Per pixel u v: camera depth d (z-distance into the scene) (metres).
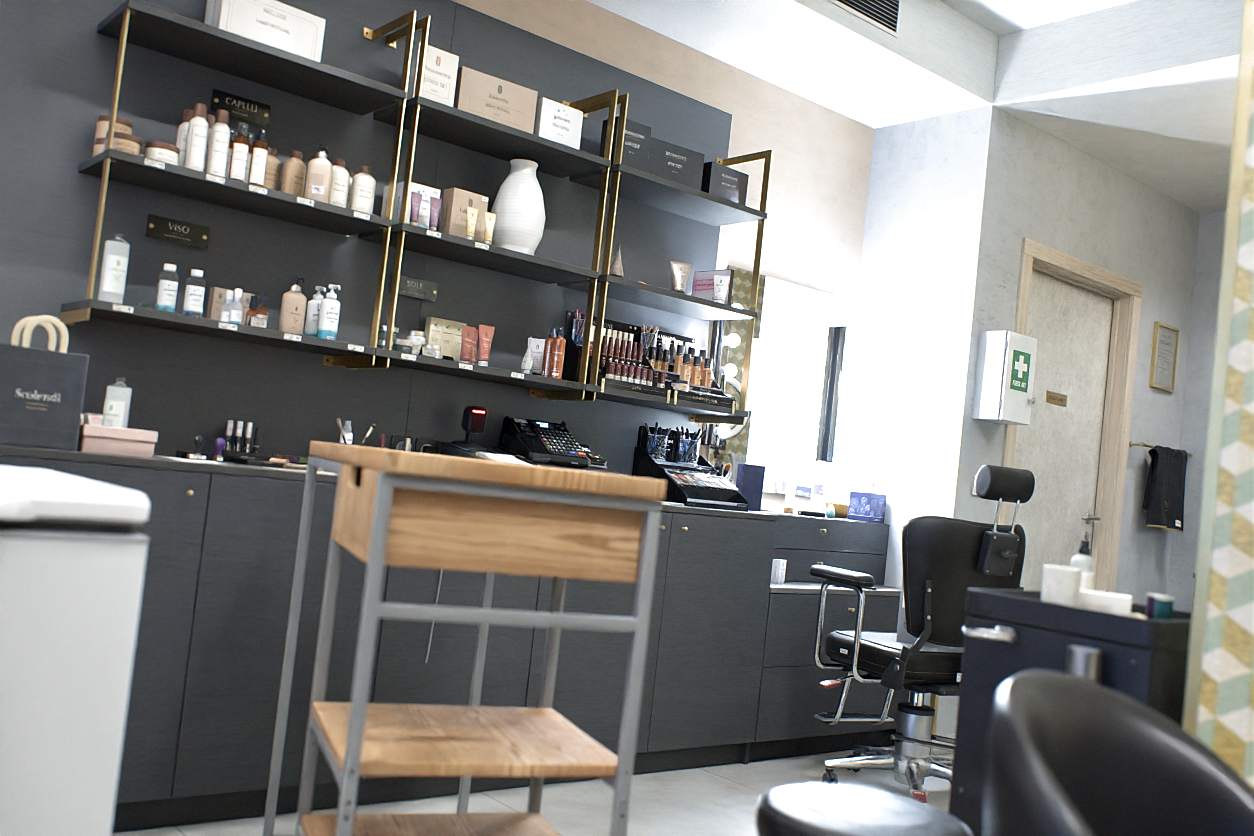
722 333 4.464
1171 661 1.995
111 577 1.738
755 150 4.632
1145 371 5.562
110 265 2.894
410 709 2.251
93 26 3.002
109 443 2.697
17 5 2.887
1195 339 5.822
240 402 3.289
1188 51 4.045
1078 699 1.575
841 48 4.236
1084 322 5.327
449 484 1.865
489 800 3.295
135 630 1.766
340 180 3.243
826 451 4.946
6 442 2.533
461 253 3.568
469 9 3.730
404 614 1.838
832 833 1.719
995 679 2.160
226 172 3.120
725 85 4.511
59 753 1.699
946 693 3.684
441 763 1.887
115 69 3.041
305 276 3.402
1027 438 5.048
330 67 3.132
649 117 4.239
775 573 4.246
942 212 4.775
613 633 3.619
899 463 4.800
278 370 3.359
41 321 2.573
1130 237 5.419
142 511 1.767
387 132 3.557
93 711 1.728
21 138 2.903
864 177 5.080
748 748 4.065
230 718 2.836
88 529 1.726
